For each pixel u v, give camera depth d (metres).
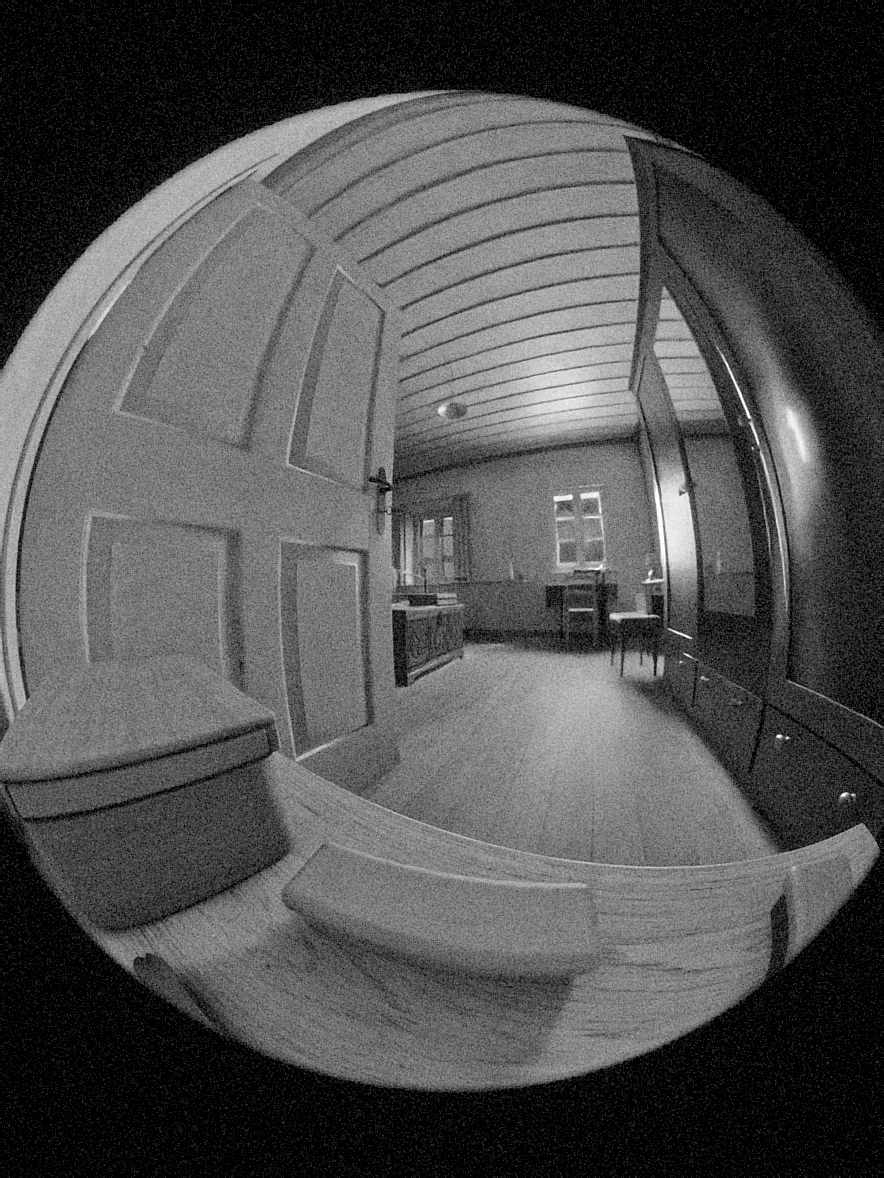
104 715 0.096
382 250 1.074
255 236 0.332
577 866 0.137
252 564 0.535
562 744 1.050
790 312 0.152
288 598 0.624
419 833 0.183
